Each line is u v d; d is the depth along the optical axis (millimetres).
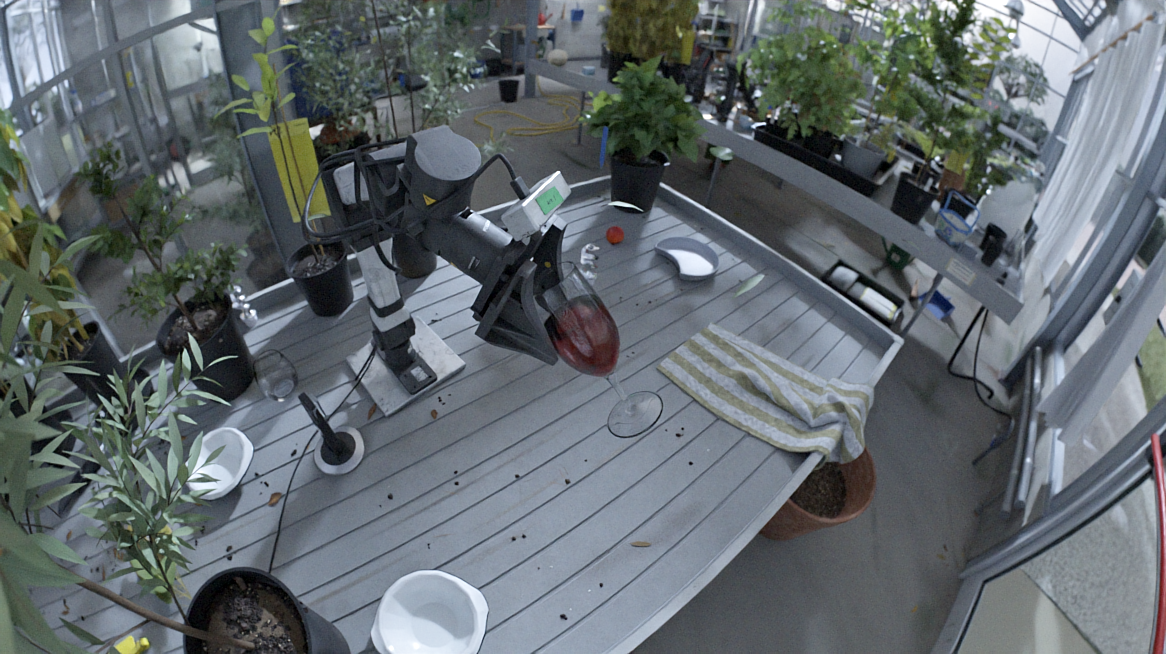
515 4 5803
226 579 357
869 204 1754
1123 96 1080
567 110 4812
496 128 4170
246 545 531
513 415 821
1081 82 3181
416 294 1057
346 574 547
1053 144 4259
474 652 464
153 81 3009
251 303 897
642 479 745
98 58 649
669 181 3469
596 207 1466
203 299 658
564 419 825
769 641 1073
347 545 581
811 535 1360
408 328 778
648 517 686
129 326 1707
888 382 1965
